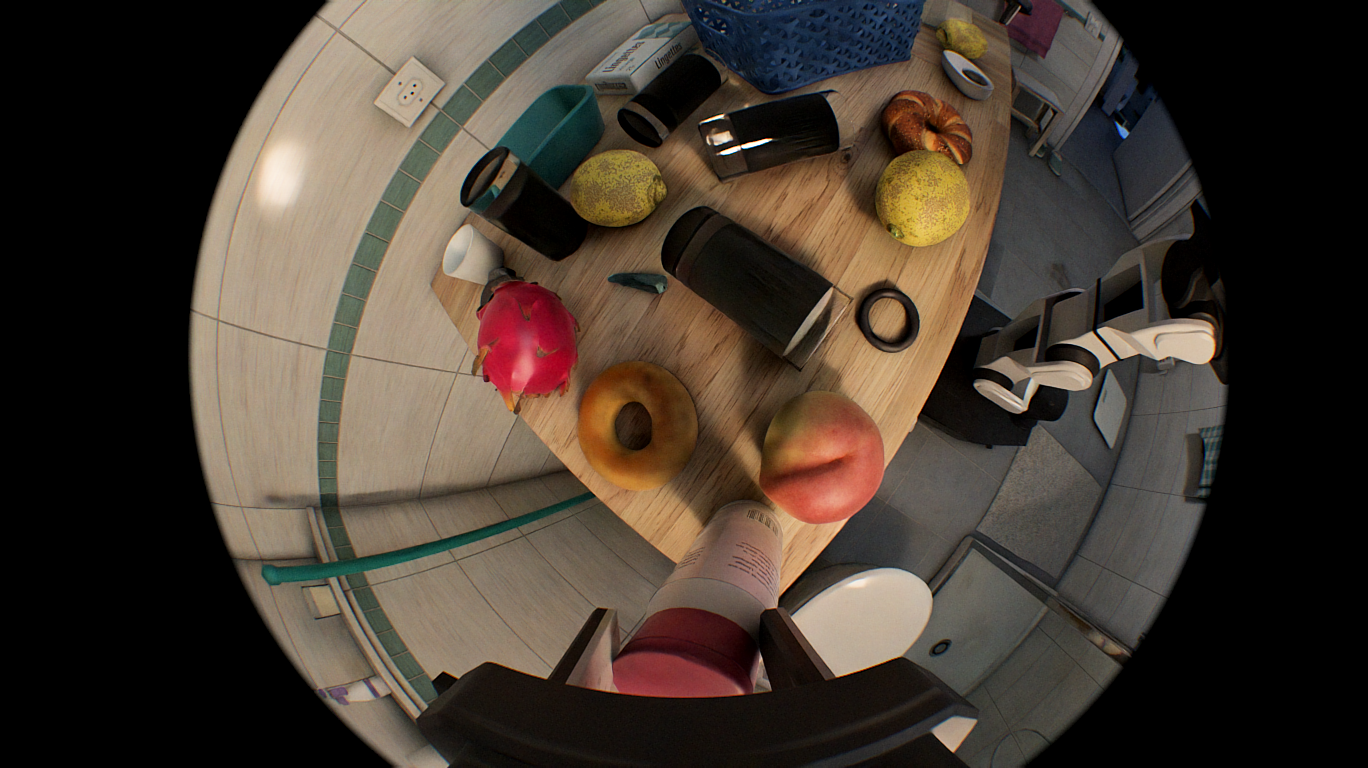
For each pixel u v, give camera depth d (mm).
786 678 56
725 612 93
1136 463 418
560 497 994
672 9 386
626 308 281
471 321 340
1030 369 439
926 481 921
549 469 1061
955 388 805
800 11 174
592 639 66
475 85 258
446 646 267
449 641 283
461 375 543
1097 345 262
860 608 532
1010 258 931
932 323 216
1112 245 695
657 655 68
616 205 243
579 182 238
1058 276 842
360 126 148
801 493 155
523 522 658
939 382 822
